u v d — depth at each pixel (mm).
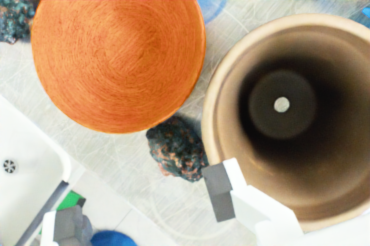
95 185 1466
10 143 918
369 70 192
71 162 689
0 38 262
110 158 304
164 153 258
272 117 274
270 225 116
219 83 182
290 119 273
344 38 184
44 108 303
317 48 206
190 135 270
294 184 223
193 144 275
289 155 258
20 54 297
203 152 276
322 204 204
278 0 264
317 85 259
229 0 268
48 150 907
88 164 307
